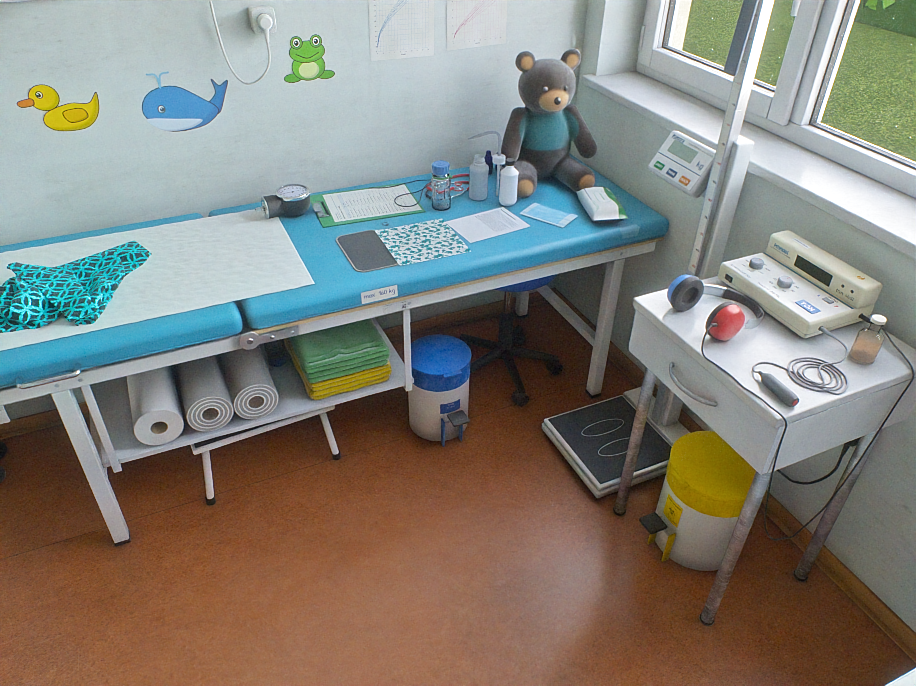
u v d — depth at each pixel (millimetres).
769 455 1414
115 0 1825
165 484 2193
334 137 2270
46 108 1894
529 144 2282
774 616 1861
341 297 1835
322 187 2347
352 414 2458
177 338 1703
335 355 2046
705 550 1915
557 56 2440
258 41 2020
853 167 1807
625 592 1912
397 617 1844
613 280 2250
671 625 1836
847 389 1420
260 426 2073
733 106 1725
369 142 2328
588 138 2287
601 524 2094
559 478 2236
